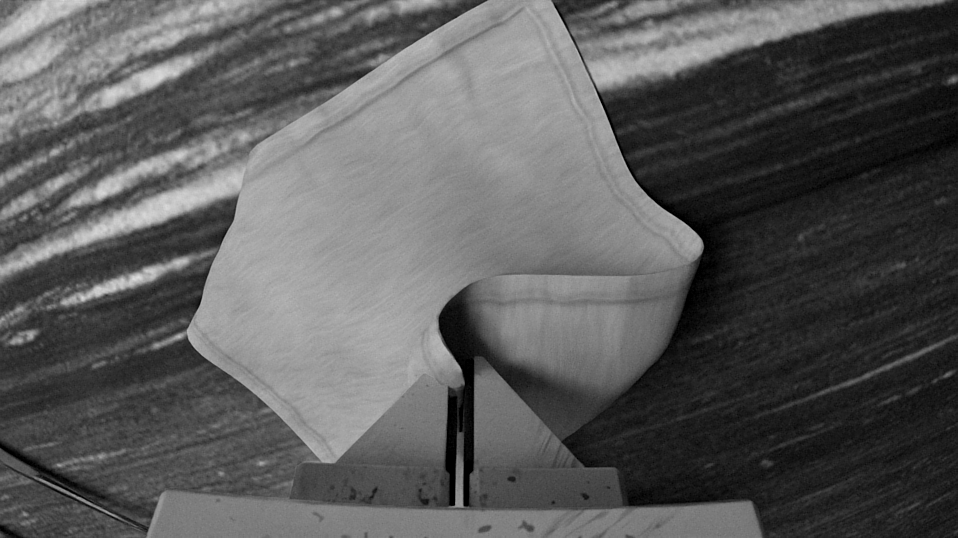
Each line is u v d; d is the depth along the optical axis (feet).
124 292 0.627
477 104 0.574
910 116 0.593
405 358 0.546
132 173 0.589
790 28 0.564
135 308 0.633
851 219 0.628
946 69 0.576
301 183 0.556
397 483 0.381
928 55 0.571
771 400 0.694
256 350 0.619
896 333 0.675
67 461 0.694
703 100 0.586
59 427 0.679
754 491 0.736
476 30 0.557
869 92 0.585
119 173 0.588
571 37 0.565
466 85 0.571
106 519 0.724
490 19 0.554
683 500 0.733
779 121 0.594
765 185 0.614
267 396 0.661
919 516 0.777
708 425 0.700
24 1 0.524
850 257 0.642
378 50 0.564
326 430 0.664
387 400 0.591
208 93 0.568
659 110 0.588
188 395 0.667
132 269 0.620
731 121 0.593
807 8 0.558
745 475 0.727
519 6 0.551
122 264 0.618
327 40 0.559
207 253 0.618
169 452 0.691
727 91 0.584
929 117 0.593
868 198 0.621
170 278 0.624
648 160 0.603
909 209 0.627
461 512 0.323
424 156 0.568
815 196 0.619
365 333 0.553
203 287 0.629
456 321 0.518
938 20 0.559
